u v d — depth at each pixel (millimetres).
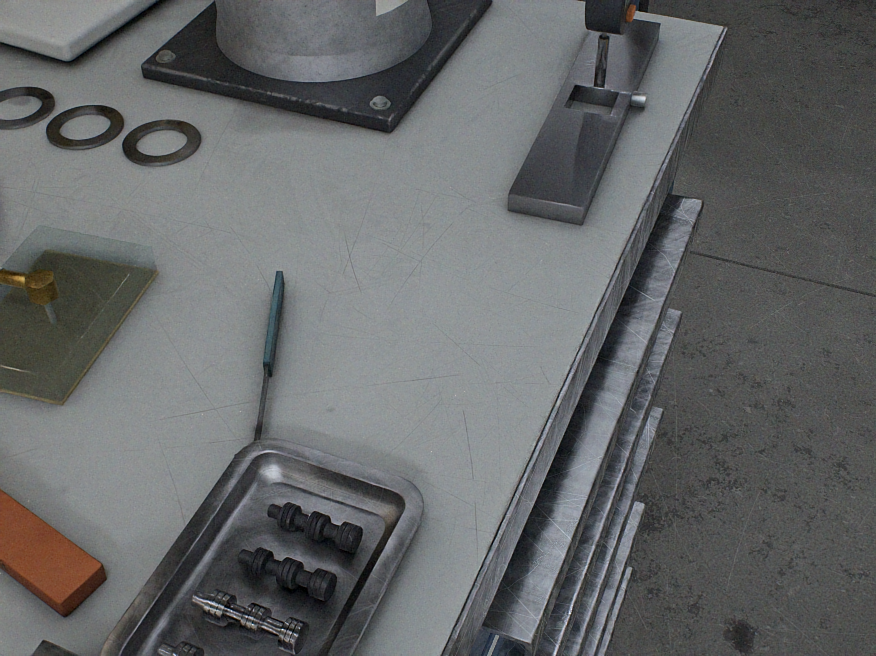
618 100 753
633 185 706
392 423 562
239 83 779
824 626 1460
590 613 842
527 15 870
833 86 2423
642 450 958
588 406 682
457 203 695
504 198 698
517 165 724
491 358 595
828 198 2132
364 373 588
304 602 483
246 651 466
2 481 539
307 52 768
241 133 755
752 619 1469
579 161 702
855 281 1956
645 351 717
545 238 668
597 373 702
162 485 535
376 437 556
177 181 716
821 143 2266
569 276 643
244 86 777
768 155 2238
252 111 775
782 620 1468
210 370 591
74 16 829
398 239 670
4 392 581
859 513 1592
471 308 624
